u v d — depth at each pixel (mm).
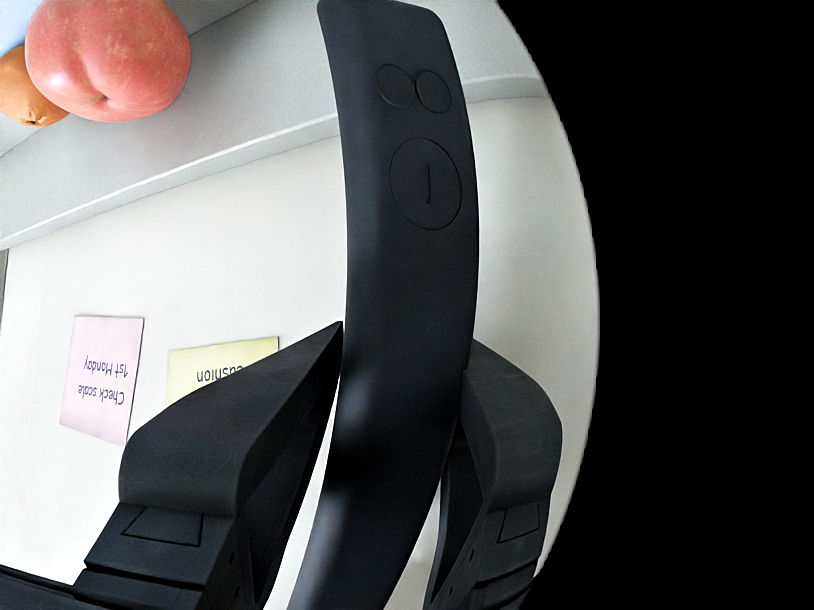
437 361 73
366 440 86
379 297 78
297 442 105
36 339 428
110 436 327
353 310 85
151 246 319
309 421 107
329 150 207
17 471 425
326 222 209
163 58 213
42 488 389
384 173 71
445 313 70
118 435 321
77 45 216
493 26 80
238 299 253
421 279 72
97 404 344
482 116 123
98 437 338
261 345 236
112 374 335
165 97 235
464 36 106
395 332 78
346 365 89
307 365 96
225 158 253
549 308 96
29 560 389
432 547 132
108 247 359
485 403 55
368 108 69
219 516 70
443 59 54
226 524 68
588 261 61
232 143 242
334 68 73
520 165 106
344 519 92
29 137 450
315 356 100
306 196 220
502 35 76
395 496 84
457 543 64
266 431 75
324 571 98
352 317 86
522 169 105
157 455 77
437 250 68
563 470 68
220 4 237
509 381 56
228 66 245
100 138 350
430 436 77
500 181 120
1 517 439
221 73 250
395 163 69
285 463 103
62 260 410
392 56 61
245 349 244
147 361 309
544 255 98
